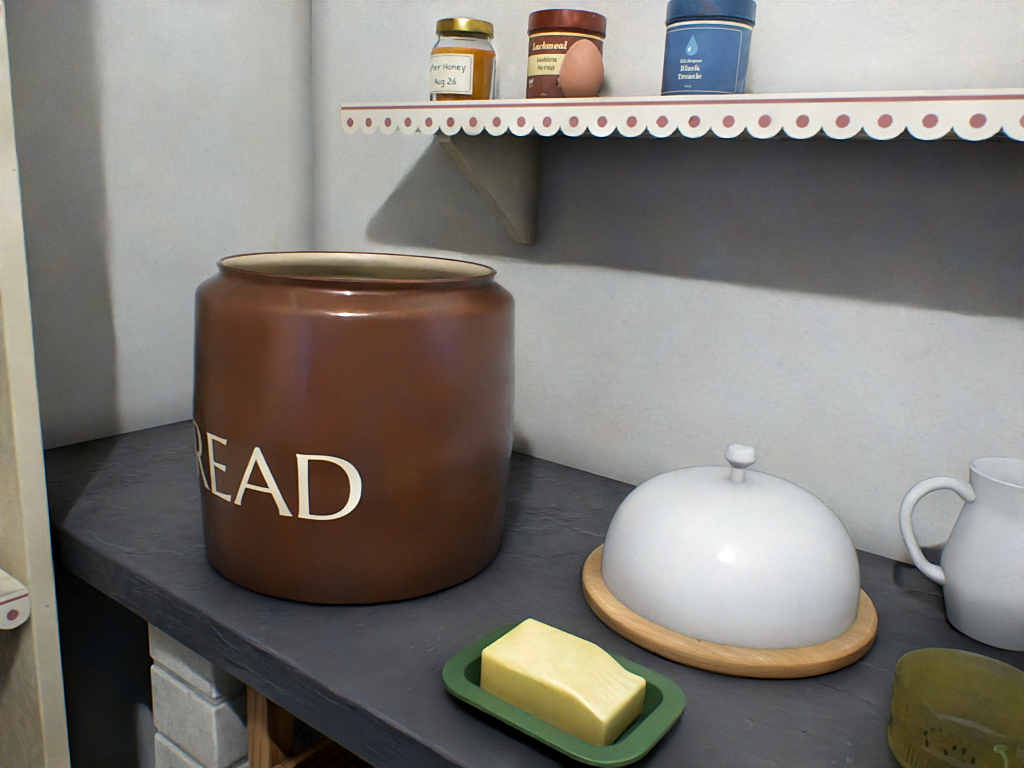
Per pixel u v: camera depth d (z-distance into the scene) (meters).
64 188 0.988
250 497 0.674
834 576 0.640
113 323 1.066
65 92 0.969
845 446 0.850
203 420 0.697
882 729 0.566
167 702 0.797
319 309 0.629
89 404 1.060
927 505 0.811
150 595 0.720
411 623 0.669
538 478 1.017
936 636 0.692
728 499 0.671
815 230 0.834
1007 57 0.713
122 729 1.187
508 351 0.737
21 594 0.767
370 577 0.682
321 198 1.270
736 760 0.527
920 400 0.800
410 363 0.648
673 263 0.933
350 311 0.630
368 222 1.217
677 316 0.941
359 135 1.199
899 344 0.803
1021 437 0.753
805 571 0.629
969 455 0.781
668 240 0.932
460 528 0.714
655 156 0.926
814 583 0.629
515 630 0.587
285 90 1.207
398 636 0.649
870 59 0.778
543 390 1.072
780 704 0.588
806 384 0.864
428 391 0.660
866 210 0.802
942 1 0.736
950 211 0.758
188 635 0.691
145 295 1.093
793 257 0.851
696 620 0.632
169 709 0.797
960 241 0.757
